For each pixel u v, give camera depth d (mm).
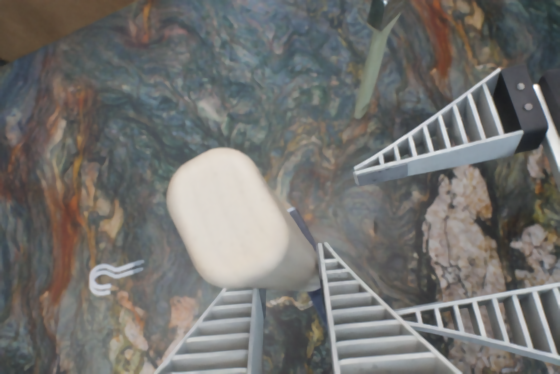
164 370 172
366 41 661
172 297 544
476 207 572
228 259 120
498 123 249
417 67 644
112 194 591
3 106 639
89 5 1068
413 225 567
